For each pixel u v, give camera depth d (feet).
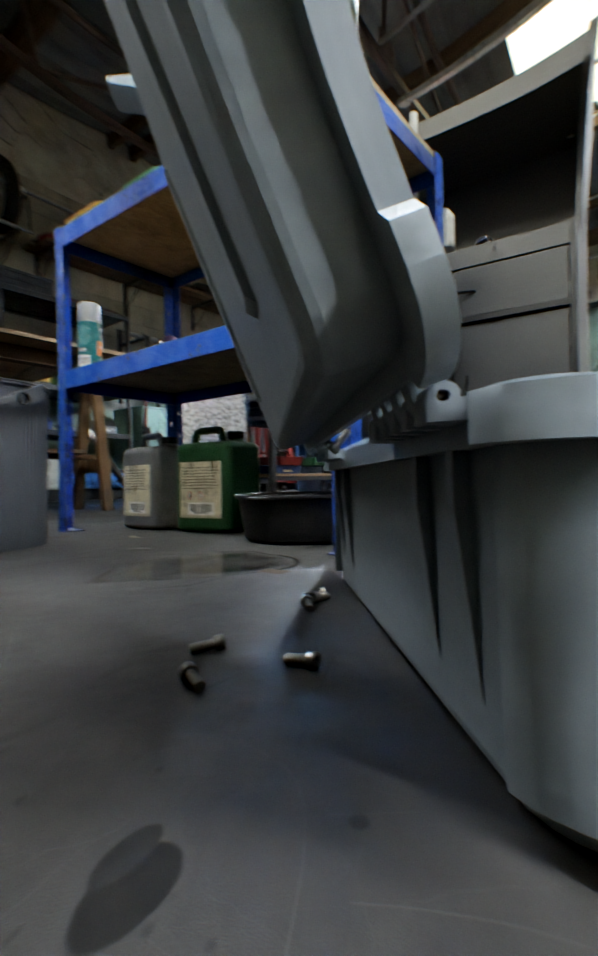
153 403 19.465
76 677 1.154
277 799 0.698
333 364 0.609
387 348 0.616
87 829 0.666
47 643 1.408
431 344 0.553
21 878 0.618
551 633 0.590
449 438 0.737
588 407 0.538
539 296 4.299
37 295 14.100
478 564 0.739
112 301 18.321
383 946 0.509
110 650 1.330
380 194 0.540
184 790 0.725
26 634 1.502
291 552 3.024
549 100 4.747
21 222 16.130
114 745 0.853
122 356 4.221
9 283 13.890
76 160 17.649
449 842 0.620
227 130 0.579
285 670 1.157
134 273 5.521
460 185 5.877
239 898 0.554
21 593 2.075
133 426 16.945
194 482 4.401
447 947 0.512
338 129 0.557
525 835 0.637
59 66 15.902
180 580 2.248
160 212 4.485
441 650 0.920
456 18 14.299
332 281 0.575
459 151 5.289
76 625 1.577
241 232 0.689
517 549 0.615
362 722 0.906
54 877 0.609
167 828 0.653
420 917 0.533
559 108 4.849
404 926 0.525
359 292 0.576
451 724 0.894
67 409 4.917
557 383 0.546
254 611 1.680
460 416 0.652
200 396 5.594
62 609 1.785
